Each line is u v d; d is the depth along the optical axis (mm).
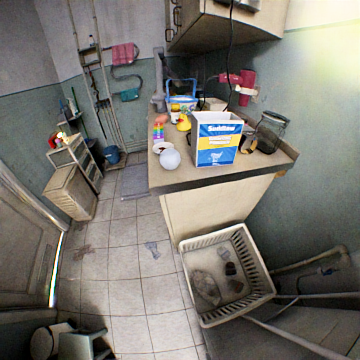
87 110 1362
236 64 580
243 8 179
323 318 152
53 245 834
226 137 322
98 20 613
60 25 489
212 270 661
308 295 286
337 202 256
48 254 737
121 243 1030
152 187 338
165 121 644
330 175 277
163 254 979
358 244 169
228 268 627
